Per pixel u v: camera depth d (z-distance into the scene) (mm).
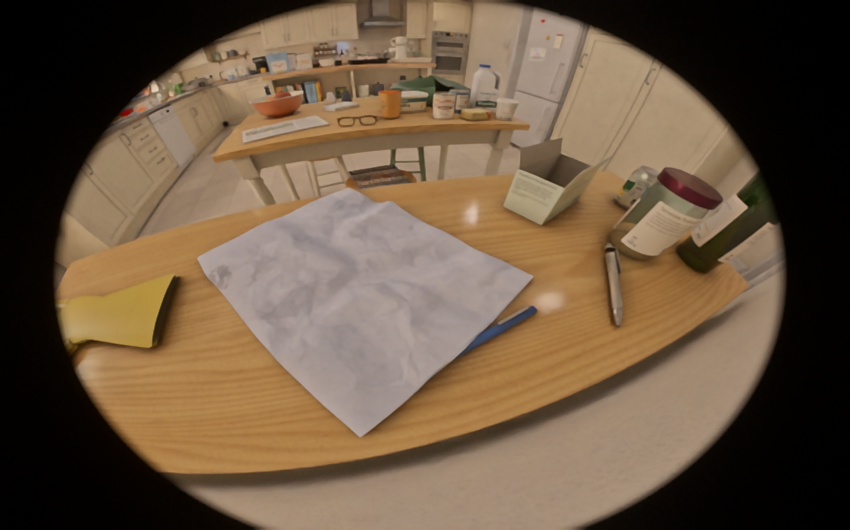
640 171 311
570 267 277
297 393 182
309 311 231
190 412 159
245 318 223
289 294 238
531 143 2129
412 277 259
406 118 795
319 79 1903
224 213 1557
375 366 197
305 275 248
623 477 58
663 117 1011
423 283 252
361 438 161
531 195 303
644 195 262
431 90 888
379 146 834
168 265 267
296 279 246
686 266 286
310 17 2074
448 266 267
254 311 225
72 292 228
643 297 250
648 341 213
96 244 1018
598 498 51
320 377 186
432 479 123
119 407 147
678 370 163
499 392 187
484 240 302
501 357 207
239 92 2732
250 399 175
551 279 265
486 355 209
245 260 255
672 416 89
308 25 2197
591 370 197
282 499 111
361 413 169
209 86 2378
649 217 238
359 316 224
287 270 250
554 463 97
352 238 287
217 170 2045
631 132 1267
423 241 286
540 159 310
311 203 339
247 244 273
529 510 59
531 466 104
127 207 1272
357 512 86
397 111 761
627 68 994
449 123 762
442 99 720
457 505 79
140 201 1412
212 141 2734
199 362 191
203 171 2059
